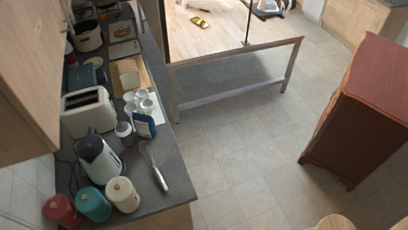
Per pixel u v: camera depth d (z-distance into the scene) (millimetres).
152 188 985
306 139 2258
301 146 2207
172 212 1007
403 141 1312
